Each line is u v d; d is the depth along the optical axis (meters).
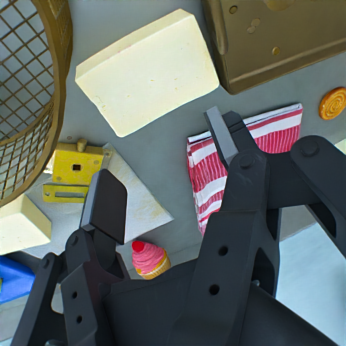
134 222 0.367
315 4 0.193
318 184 0.054
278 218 0.075
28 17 0.140
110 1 0.155
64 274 0.094
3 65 0.157
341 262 0.420
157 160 0.289
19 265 0.355
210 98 0.247
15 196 0.148
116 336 0.057
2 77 0.166
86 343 0.051
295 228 0.455
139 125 0.209
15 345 0.072
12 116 0.192
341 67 0.264
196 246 0.492
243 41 0.205
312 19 0.204
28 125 0.201
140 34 0.166
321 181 0.054
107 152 0.253
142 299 0.061
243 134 0.088
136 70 0.172
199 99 0.244
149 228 0.393
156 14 0.171
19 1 0.136
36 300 0.082
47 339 0.076
